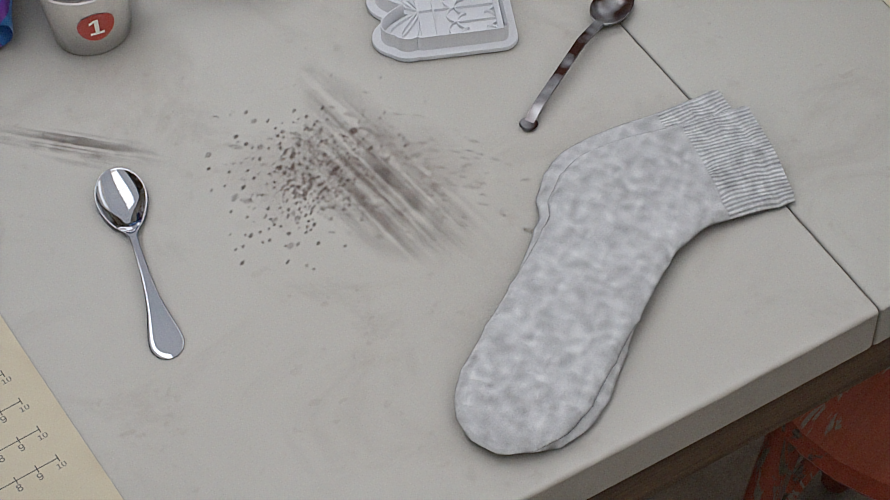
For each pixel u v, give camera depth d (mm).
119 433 1048
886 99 1180
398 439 1040
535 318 1068
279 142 1173
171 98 1199
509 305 1073
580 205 1116
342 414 1051
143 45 1229
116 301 1103
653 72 1199
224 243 1127
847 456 1395
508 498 1015
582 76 1199
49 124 1190
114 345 1084
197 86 1205
